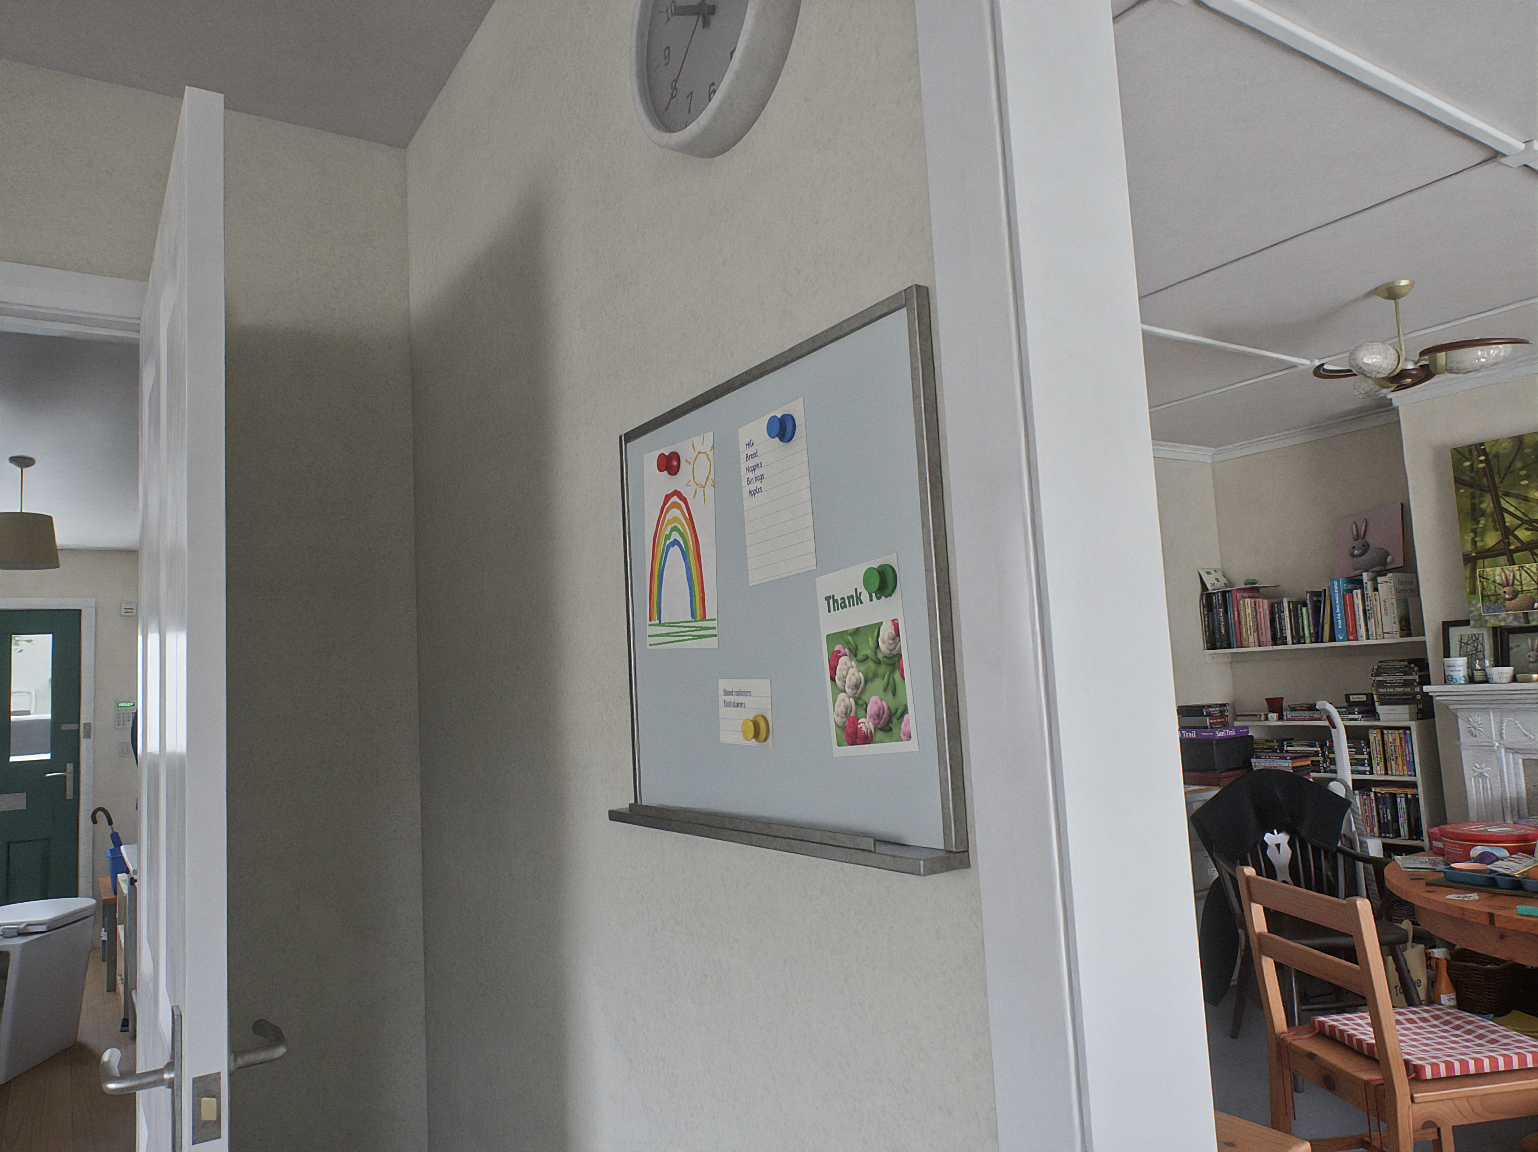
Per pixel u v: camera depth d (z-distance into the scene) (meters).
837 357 0.867
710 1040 1.046
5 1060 4.033
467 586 1.690
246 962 1.722
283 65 1.738
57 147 1.707
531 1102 1.440
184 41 1.662
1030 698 0.688
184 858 1.019
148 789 1.511
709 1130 1.046
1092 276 0.753
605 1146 1.244
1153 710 0.736
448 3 1.606
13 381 3.261
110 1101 3.777
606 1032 1.245
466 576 1.694
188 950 1.000
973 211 0.731
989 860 0.710
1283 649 4.941
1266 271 2.912
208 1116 0.989
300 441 1.858
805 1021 0.913
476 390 1.662
